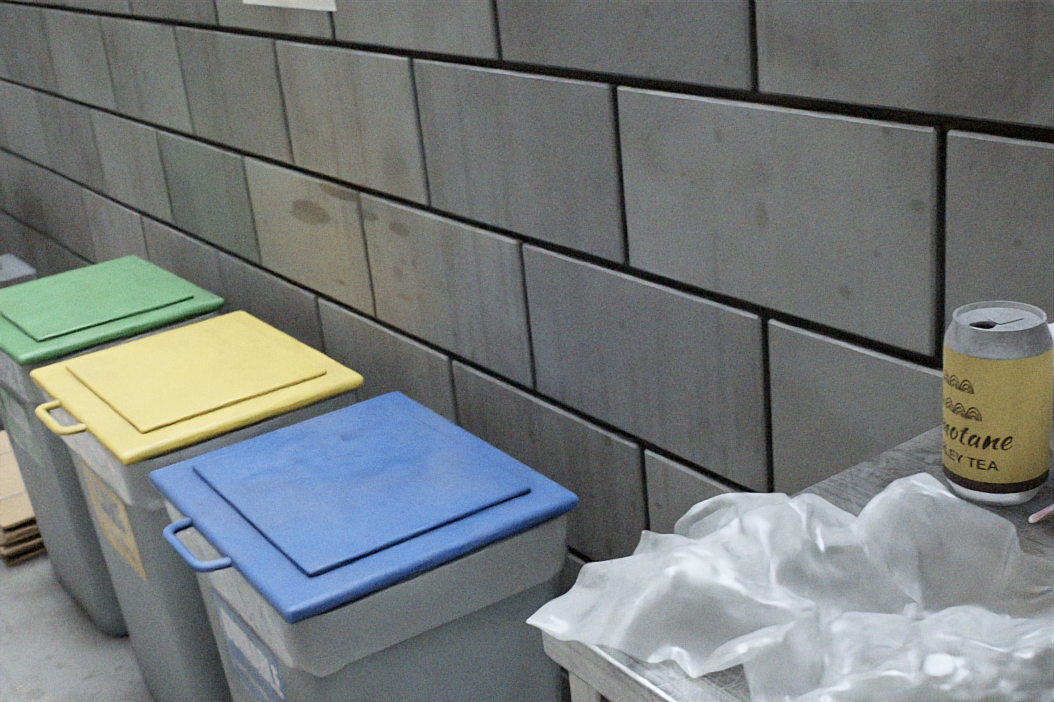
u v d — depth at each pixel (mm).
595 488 1569
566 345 1533
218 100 2200
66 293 2344
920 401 1107
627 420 1474
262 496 1509
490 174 1564
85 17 2657
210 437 1746
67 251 3311
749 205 1212
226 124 2201
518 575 1453
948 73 992
